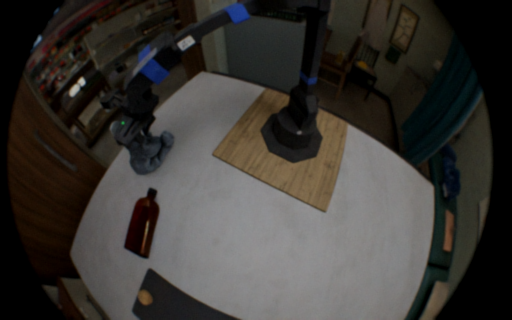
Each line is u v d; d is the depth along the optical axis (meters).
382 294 0.238
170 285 0.300
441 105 0.410
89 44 0.821
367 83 1.776
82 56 1.842
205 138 0.533
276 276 0.328
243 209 0.419
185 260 0.345
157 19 1.589
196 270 0.333
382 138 1.510
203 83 0.696
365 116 1.680
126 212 0.399
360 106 1.773
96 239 0.332
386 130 1.581
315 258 0.346
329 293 0.286
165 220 0.398
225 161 0.477
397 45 1.060
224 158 0.480
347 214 0.399
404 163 0.476
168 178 0.462
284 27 0.694
